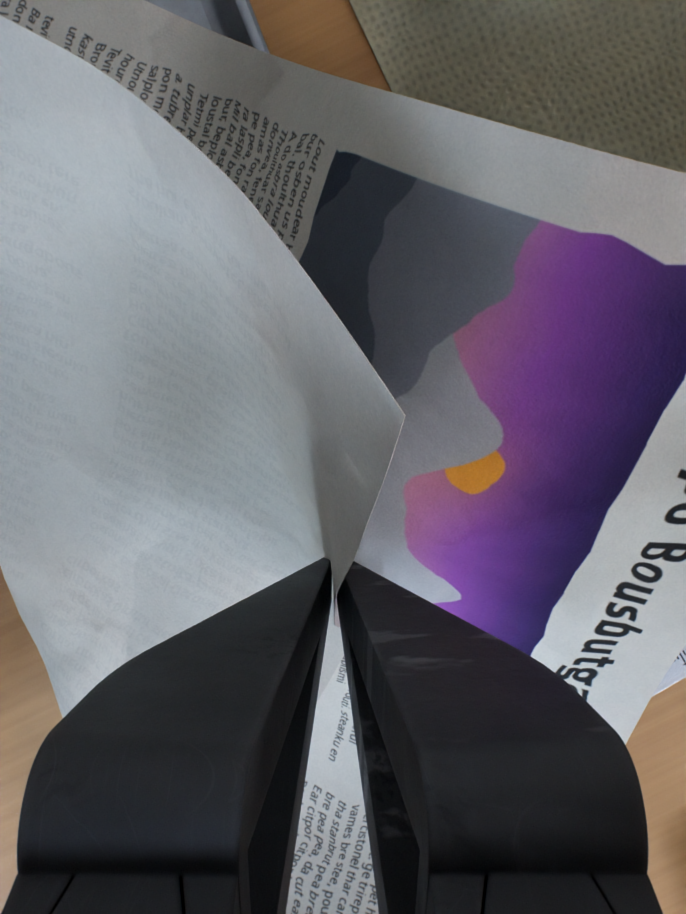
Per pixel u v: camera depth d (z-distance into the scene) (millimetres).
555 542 142
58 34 171
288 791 106
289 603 114
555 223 116
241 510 150
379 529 146
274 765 85
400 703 80
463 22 190
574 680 167
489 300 123
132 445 150
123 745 70
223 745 71
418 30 190
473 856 67
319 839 189
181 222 110
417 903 73
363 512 101
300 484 129
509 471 135
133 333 134
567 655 163
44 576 164
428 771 69
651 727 196
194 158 97
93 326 136
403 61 190
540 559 145
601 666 163
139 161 107
